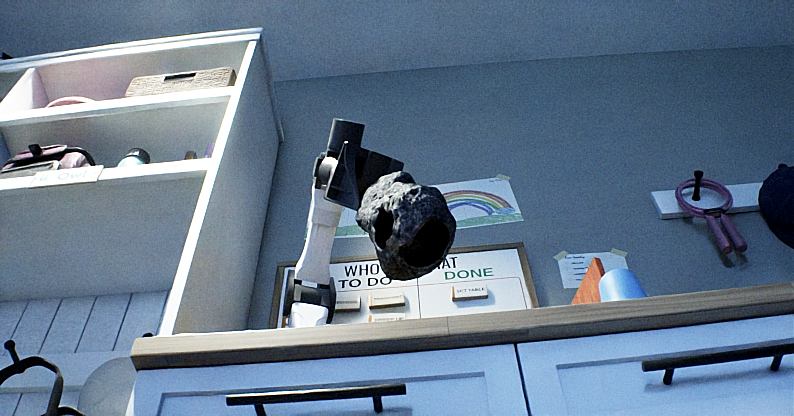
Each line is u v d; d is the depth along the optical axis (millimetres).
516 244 1678
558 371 824
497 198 1857
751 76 2279
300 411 808
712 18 2388
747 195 1753
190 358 855
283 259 1733
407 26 2384
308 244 1402
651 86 2265
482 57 2458
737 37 2431
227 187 1500
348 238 1777
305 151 2108
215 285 1347
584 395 793
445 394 812
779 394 755
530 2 2346
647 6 2361
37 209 1505
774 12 2376
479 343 854
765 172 1858
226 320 1400
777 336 821
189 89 1801
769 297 842
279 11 2337
